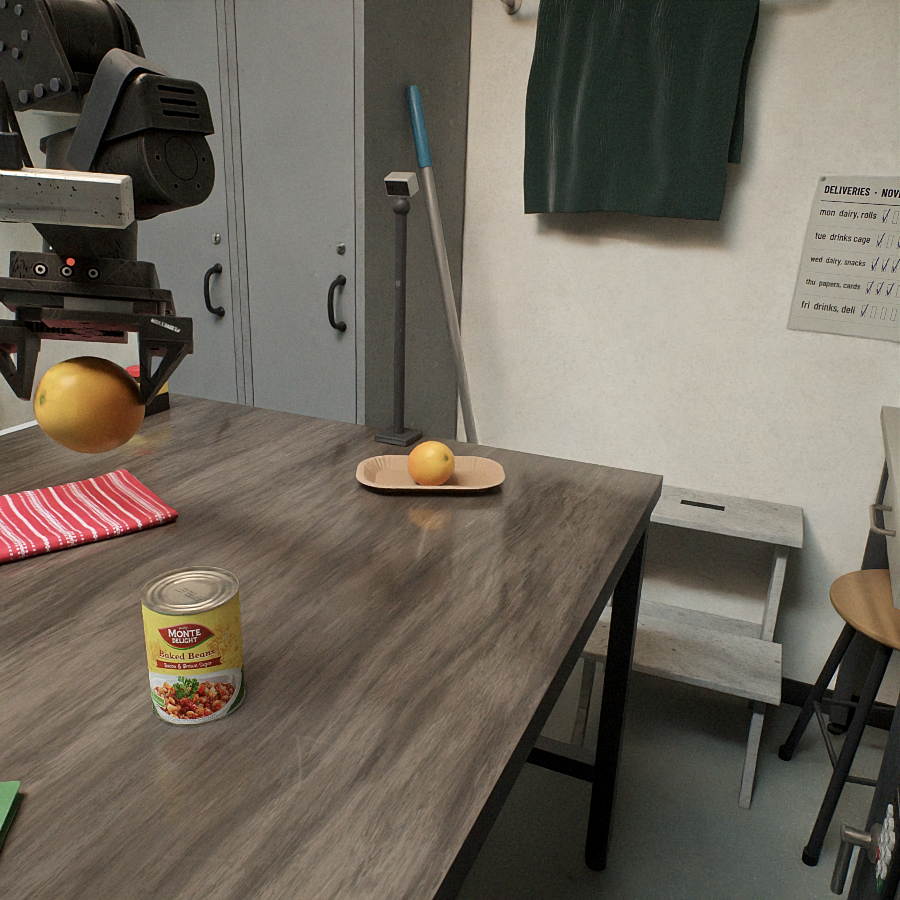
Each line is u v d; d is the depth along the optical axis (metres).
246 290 1.656
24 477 1.118
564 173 1.678
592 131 1.621
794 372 1.686
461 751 0.616
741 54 1.488
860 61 1.486
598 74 1.591
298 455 1.240
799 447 1.724
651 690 1.922
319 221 1.537
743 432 1.765
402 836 0.536
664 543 1.916
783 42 1.529
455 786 0.581
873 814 1.188
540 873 1.407
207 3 1.507
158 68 0.496
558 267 1.836
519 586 0.867
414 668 0.717
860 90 1.499
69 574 0.860
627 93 1.597
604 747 1.334
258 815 0.549
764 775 1.658
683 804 1.574
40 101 0.494
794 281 1.637
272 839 0.530
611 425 1.889
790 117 1.559
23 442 1.255
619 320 1.811
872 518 1.390
